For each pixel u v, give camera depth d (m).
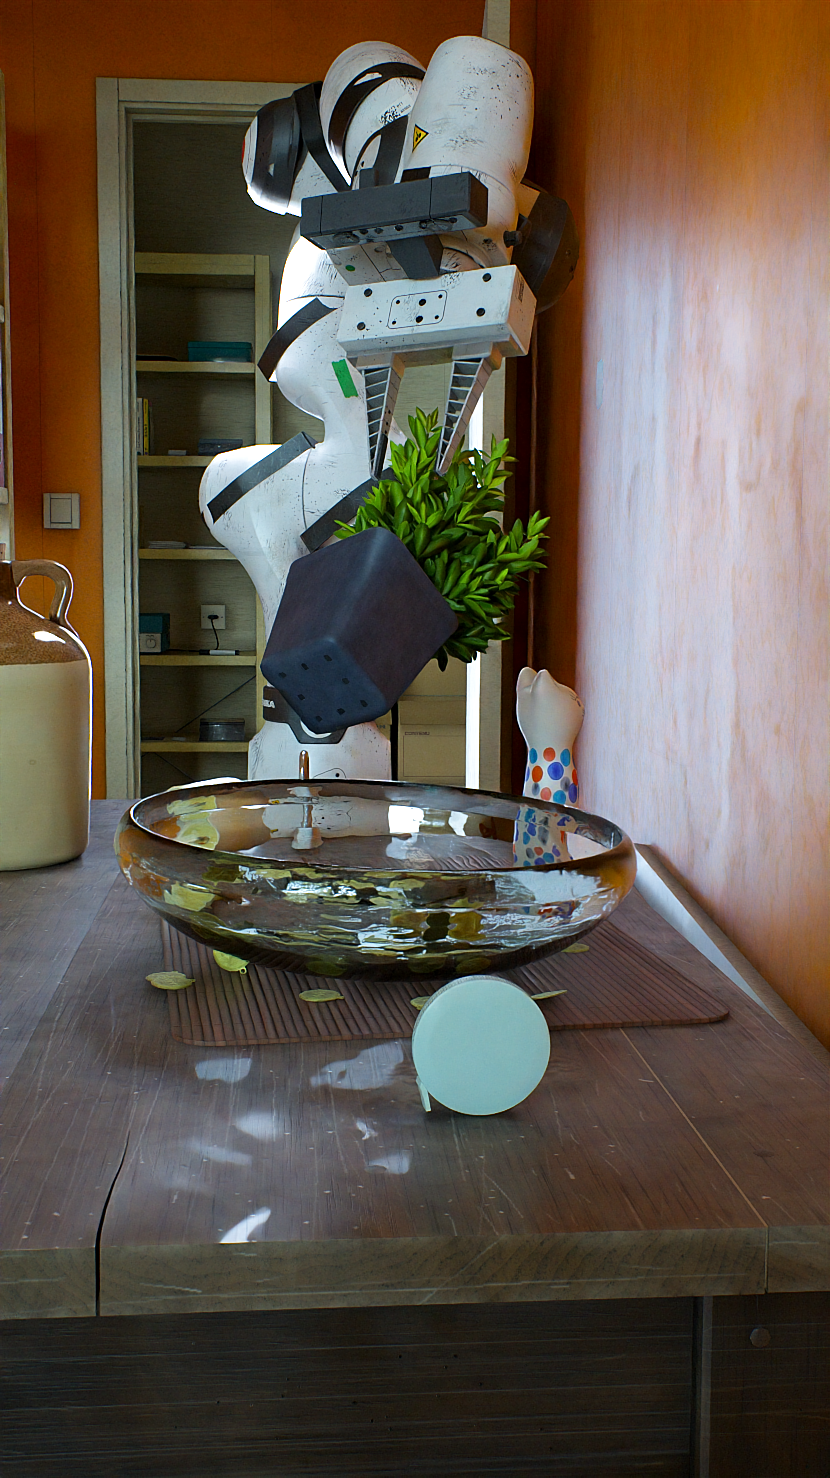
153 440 5.016
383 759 1.625
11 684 1.330
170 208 5.127
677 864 1.670
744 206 1.363
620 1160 0.700
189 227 5.136
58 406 3.608
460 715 4.971
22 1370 0.657
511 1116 0.755
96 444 3.622
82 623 3.660
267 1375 0.667
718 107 1.481
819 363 1.112
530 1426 0.679
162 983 0.973
